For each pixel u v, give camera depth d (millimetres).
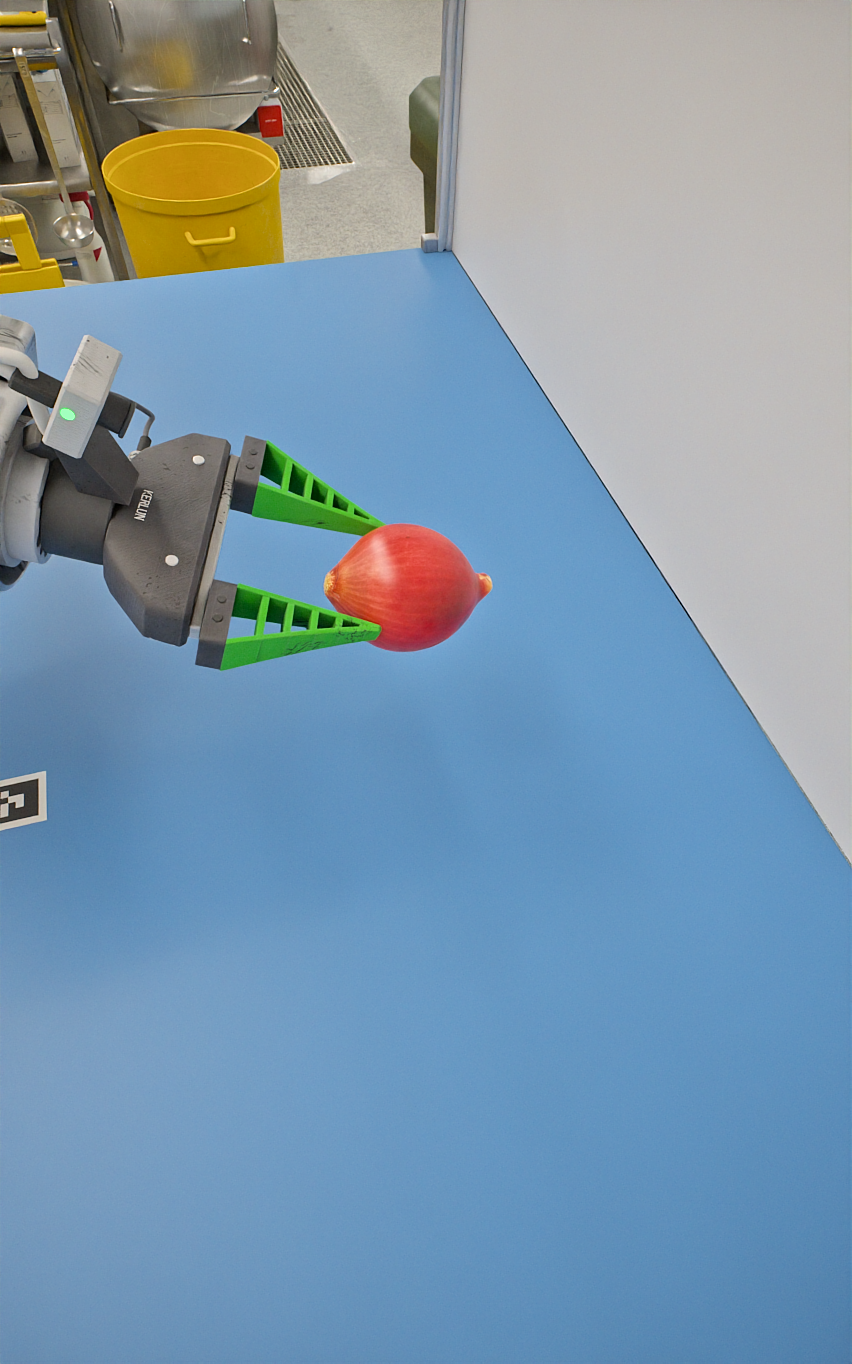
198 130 1953
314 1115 455
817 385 490
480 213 949
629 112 616
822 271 467
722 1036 488
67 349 903
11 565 379
